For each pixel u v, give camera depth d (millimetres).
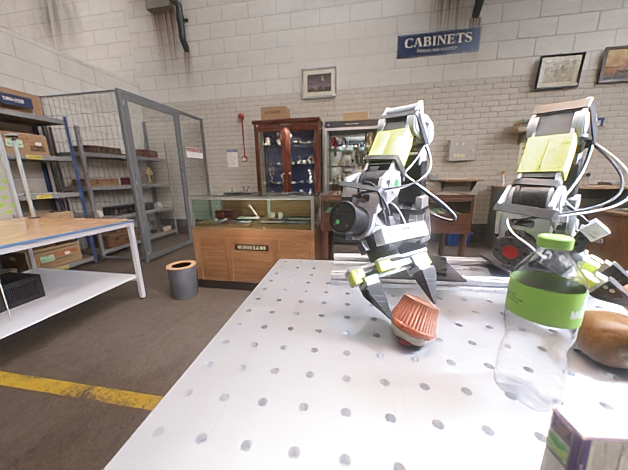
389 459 241
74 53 4491
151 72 4318
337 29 3681
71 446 1033
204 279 2479
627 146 3381
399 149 466
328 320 473
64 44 4488
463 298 547
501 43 3377
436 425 281
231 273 2410
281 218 2561
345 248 3755
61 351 1606
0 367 1478
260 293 587
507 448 249
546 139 468
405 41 3561
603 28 3163
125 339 1714
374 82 3747
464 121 3652
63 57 3292
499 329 437
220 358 378
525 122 3374
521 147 3594
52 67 3177
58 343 1685
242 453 248
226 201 2846
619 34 3149
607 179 3502
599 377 333
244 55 3988
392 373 344
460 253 2012
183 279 2207
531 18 3266
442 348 392
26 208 2956
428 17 3456
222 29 3962
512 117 3537
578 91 3344
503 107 3530
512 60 3397
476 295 560
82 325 1887
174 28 4089
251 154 4320
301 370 352
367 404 299
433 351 386
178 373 1408
